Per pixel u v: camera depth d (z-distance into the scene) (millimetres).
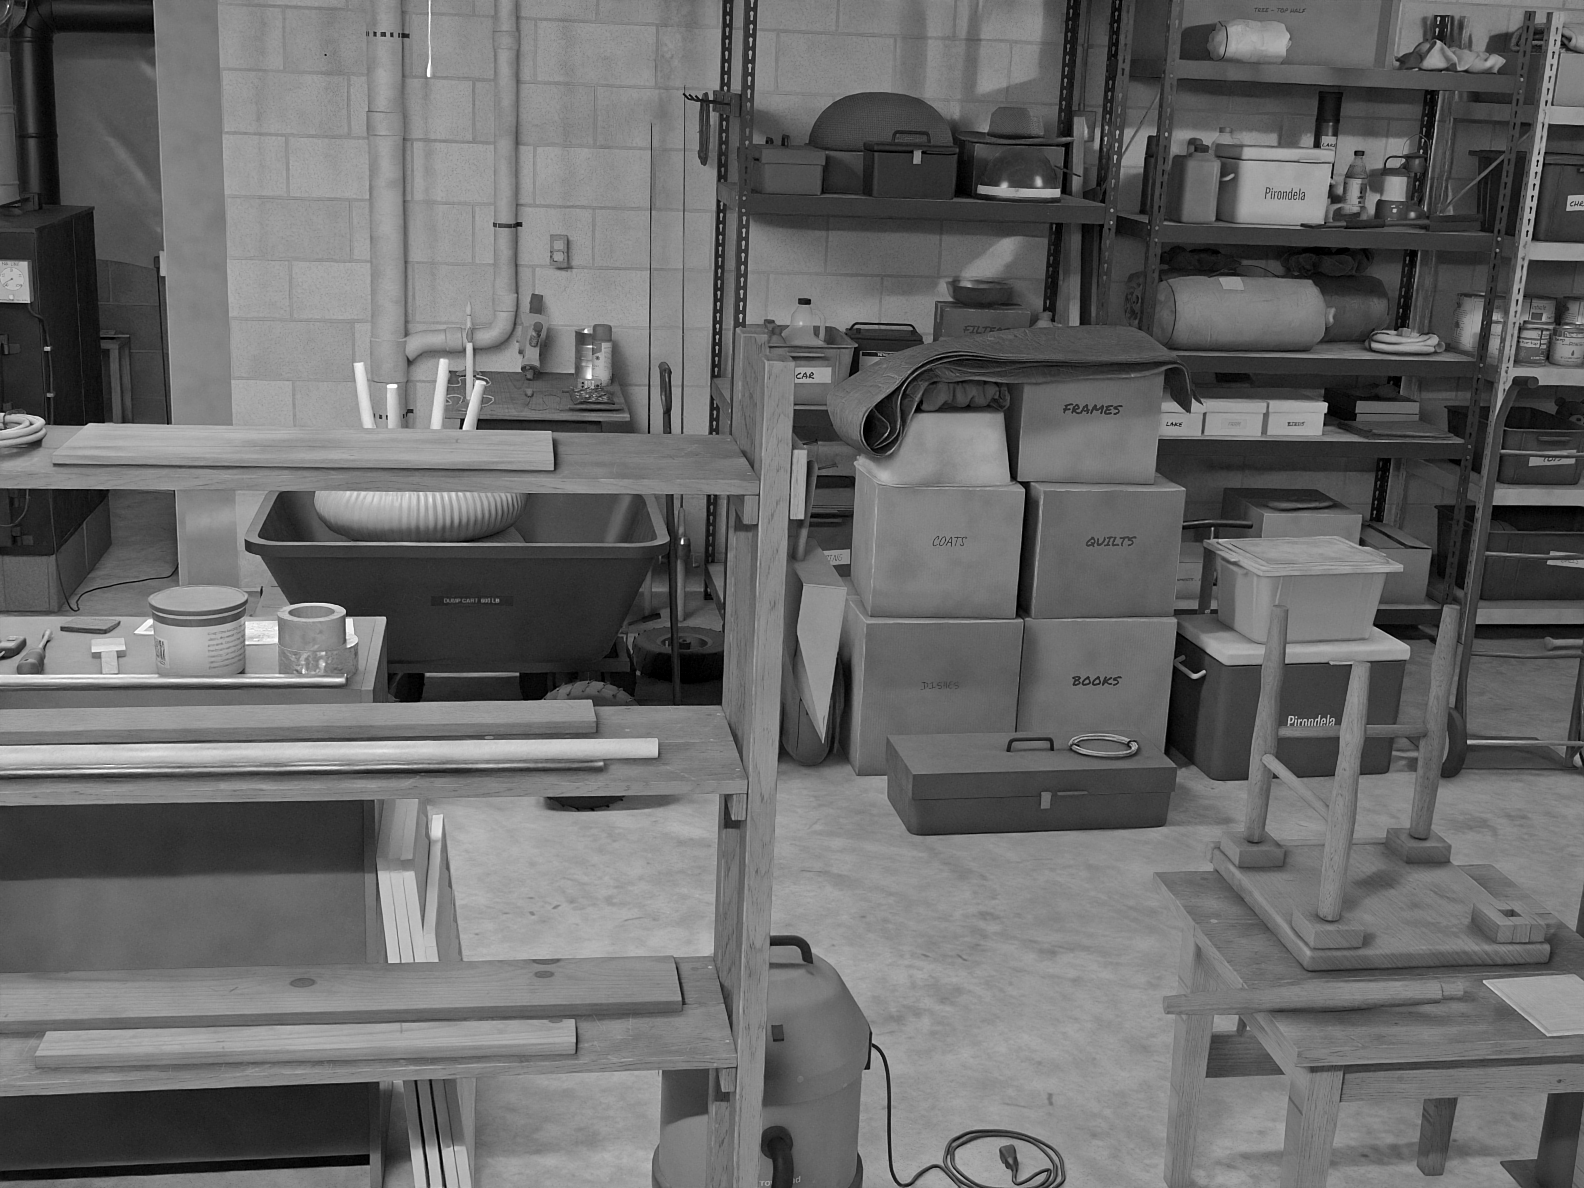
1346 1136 3438
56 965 2920
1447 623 3089
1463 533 6754
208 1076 2437
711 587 6508
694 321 6549
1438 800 5107
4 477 2194
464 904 4218
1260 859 3122
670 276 6494
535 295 6379
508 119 6197
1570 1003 2768
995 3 6411
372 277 6250
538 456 2356
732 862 2723
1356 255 6527
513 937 4071
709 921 4189
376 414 6365
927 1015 3813
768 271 6544
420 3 6132
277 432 2432
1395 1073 2710
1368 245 6135
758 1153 2590
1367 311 6564
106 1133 3009
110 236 7950
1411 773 5302
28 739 2448
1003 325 6370
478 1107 3406
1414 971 2855
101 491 6914
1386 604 6560
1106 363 4909
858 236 6556
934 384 4935
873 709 5045
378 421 6366
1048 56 6487
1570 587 6701
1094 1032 3775
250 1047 2472
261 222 6241
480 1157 3251
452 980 2675
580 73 6267
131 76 7795
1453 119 6768
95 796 2313
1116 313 6772
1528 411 6924
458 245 6359
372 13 6012
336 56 6137
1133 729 5194
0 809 2840
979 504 4964
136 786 2329
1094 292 6528
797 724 5099
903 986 3930
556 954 4002
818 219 6519
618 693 4725
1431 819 3181
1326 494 7088
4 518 6077
